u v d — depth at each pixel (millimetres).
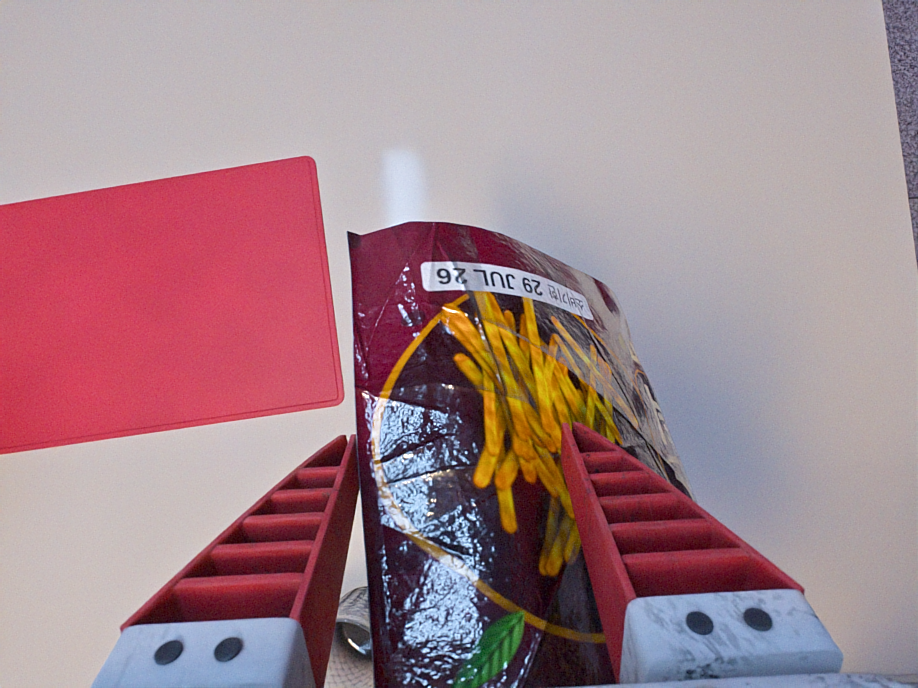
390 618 143
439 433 161
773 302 554
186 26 608
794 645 94
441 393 166
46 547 568
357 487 162
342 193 584
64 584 564
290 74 597
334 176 586
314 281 576
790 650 93
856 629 526
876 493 535
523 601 143
